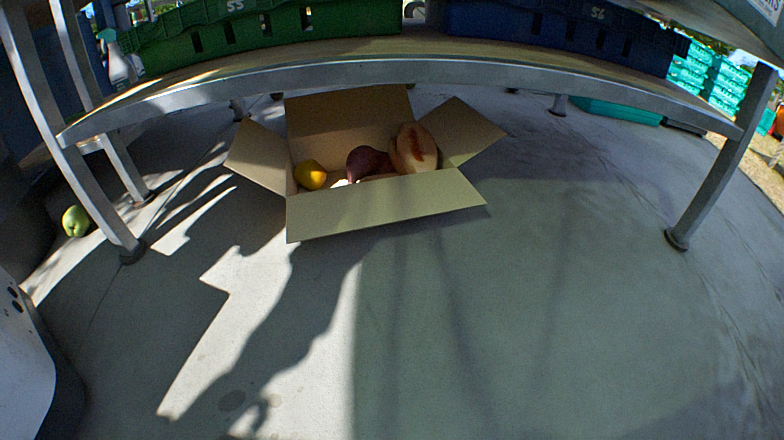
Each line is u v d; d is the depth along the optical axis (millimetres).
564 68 280
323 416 320
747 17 110
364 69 278
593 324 389
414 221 571
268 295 454
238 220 591
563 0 335
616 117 1057
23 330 200
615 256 485
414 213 414
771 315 300
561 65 293
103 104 348
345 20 401
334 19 399
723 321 337
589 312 405
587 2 325
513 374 349
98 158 984
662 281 430
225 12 351
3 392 112
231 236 556
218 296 451
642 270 455
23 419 129
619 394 302
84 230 563
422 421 314
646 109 283
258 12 376
